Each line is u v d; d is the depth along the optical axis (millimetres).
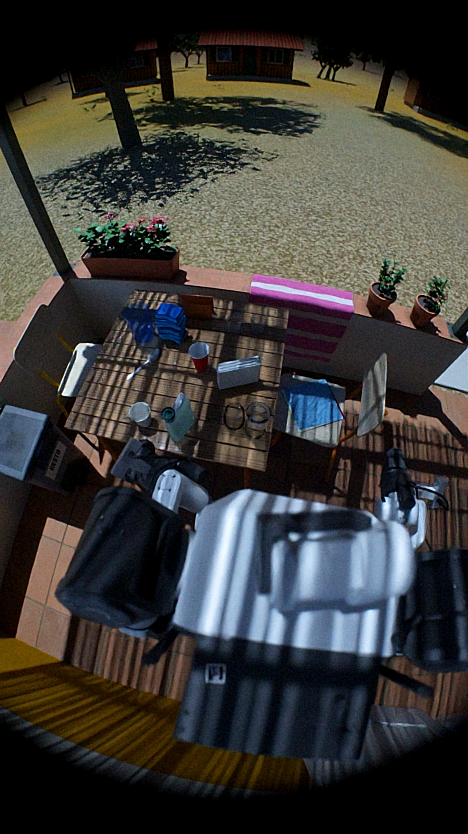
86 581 239
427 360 1686
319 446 1843
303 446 1843
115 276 1629
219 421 1104
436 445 1849
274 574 193
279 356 1239
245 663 237
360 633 251
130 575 270
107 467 1758
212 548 297
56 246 1499
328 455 1817
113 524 304
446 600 269
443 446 1845
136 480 710
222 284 1586
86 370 1527
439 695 1124
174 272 1568
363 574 189
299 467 1781
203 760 729
